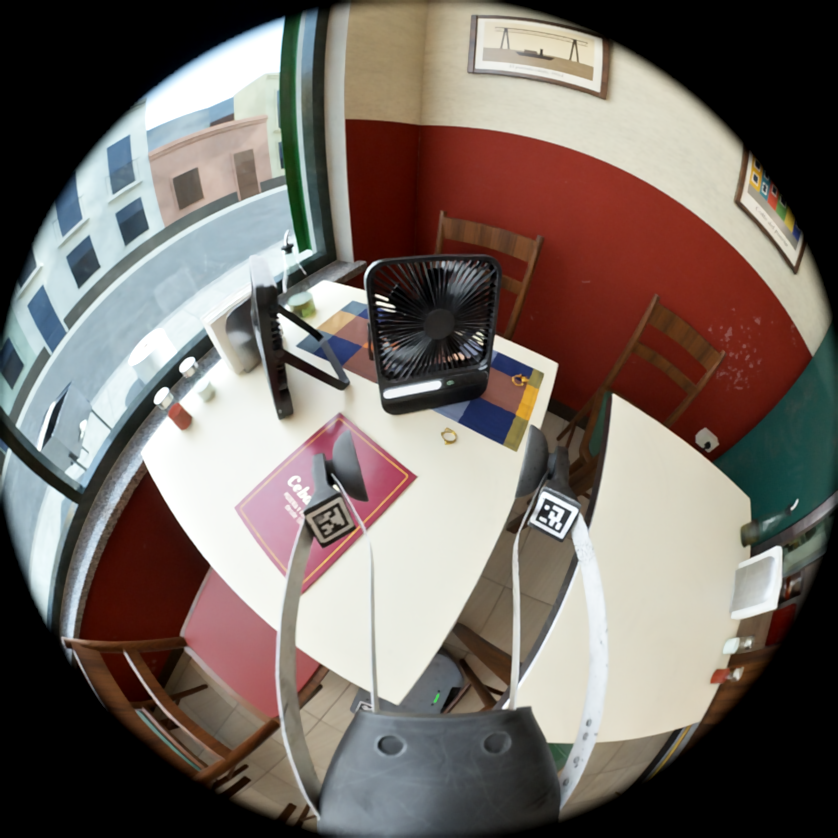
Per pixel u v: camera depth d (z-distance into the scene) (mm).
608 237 609
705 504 309
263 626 414
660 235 476
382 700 520
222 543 273
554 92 273
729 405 630
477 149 586
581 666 198
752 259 232
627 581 258
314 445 360
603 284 747
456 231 764
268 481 326
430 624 245
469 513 321
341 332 497
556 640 226
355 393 416
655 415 960
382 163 593
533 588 878
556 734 136
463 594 266
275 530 291
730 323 458
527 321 1055
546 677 197
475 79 331
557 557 945
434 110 495
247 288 377
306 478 333
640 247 558
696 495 322
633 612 229
